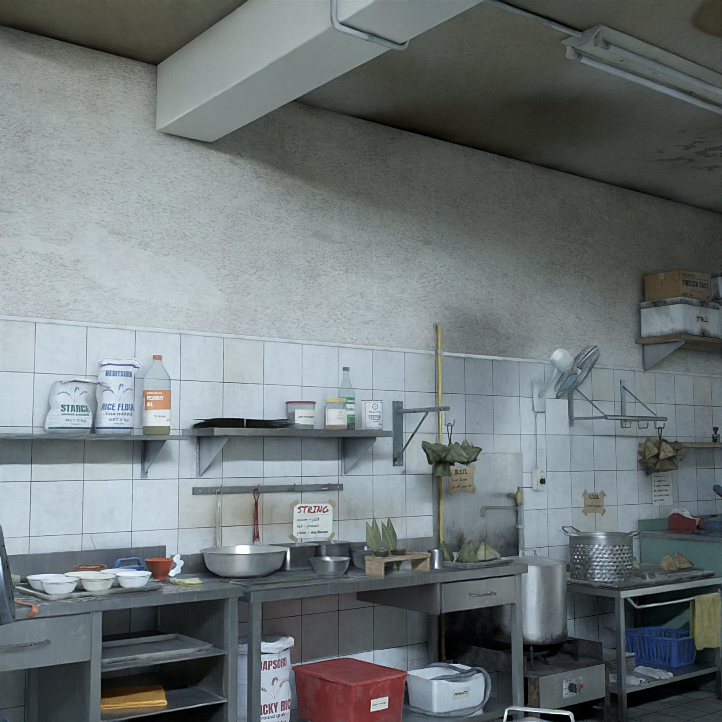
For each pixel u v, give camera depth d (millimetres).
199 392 4033
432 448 4275
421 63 4027
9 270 3593
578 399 5498
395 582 3781
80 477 3693
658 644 5136
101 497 3737
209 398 4060
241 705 3658
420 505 4717
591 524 5478
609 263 5772
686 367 6165
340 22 3012
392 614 4556
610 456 5630
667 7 3527
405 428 4699
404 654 4580
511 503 5092
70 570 3613
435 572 3934
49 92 3743
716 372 6367
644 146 5120
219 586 3382
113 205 3867
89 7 3508
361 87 4287
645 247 6004
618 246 5839
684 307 5655
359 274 4604
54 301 3688
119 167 3896
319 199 4496
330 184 4542
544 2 3487
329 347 4461
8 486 3525
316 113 4527
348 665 4061
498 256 5195
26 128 3676
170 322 3978
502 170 5270
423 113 4616
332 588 3597
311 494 4333
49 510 3610
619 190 5891
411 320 4780
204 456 3966
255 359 4213
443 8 2919
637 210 5985
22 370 3592
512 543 5073
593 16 3599
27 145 3673
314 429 4045
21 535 3539
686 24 3667
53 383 3545
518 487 5011
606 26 3673
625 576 4883
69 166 3768
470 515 4906
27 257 3638
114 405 3626
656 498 5860
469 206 5092
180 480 3947
